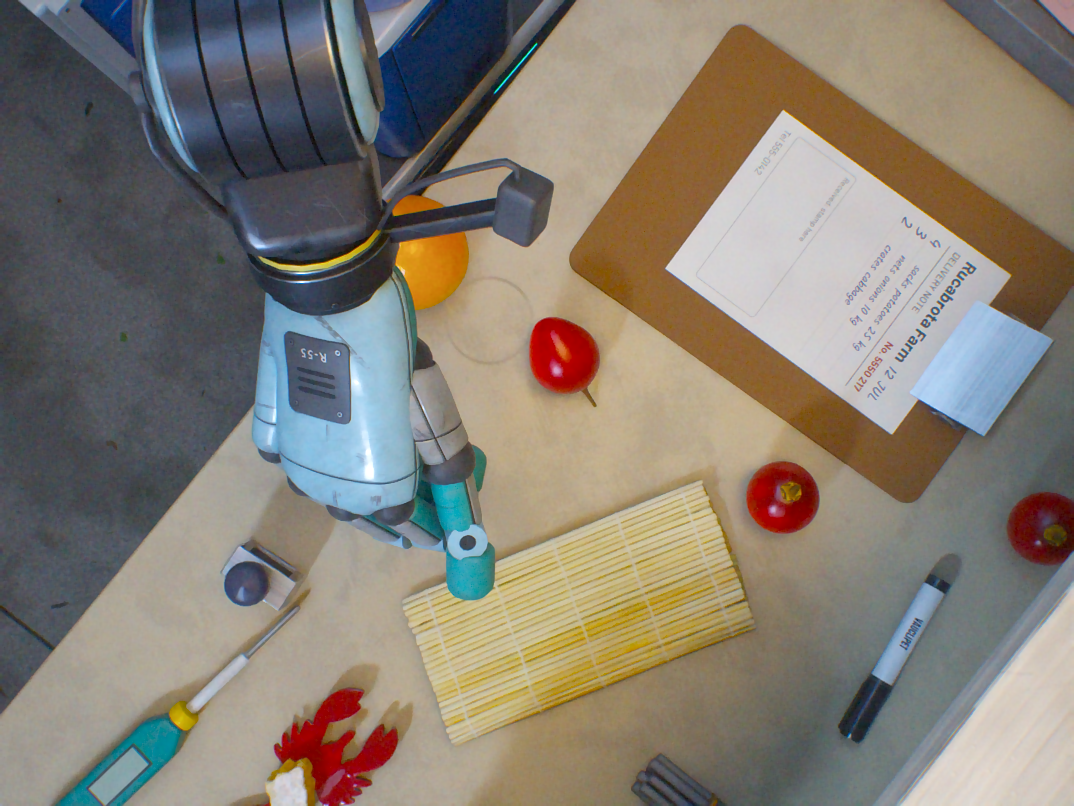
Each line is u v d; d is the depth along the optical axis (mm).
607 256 948
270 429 605
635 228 948
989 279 946
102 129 1857
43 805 942
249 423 948
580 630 938
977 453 948
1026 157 953
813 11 955
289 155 474
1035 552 897
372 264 529
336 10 454
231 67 450
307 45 449
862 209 947
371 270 530
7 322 1850
